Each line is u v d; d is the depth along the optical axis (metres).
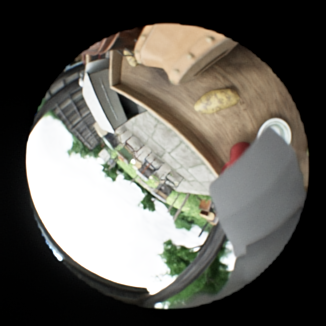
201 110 0.124
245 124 0.097
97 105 0.233
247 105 0.065
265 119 0.050
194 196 3.045
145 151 2.574
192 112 0.163
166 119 0.184
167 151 1.808
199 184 2.119
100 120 0.390
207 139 0.200
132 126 1.790
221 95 0.074
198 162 1.451
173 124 0.189
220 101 0.083
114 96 0.268
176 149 1.556
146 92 0.169
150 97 0.181
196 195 3.016
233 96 0.063
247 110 0.072
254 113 0.064
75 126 1.451
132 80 0.137
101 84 0.153
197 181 2.056
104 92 0.202
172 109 0.186
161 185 2.272
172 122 0.190
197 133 0.206
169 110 0.194
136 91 0.172
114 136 1.954
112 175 32.420
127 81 0.143
